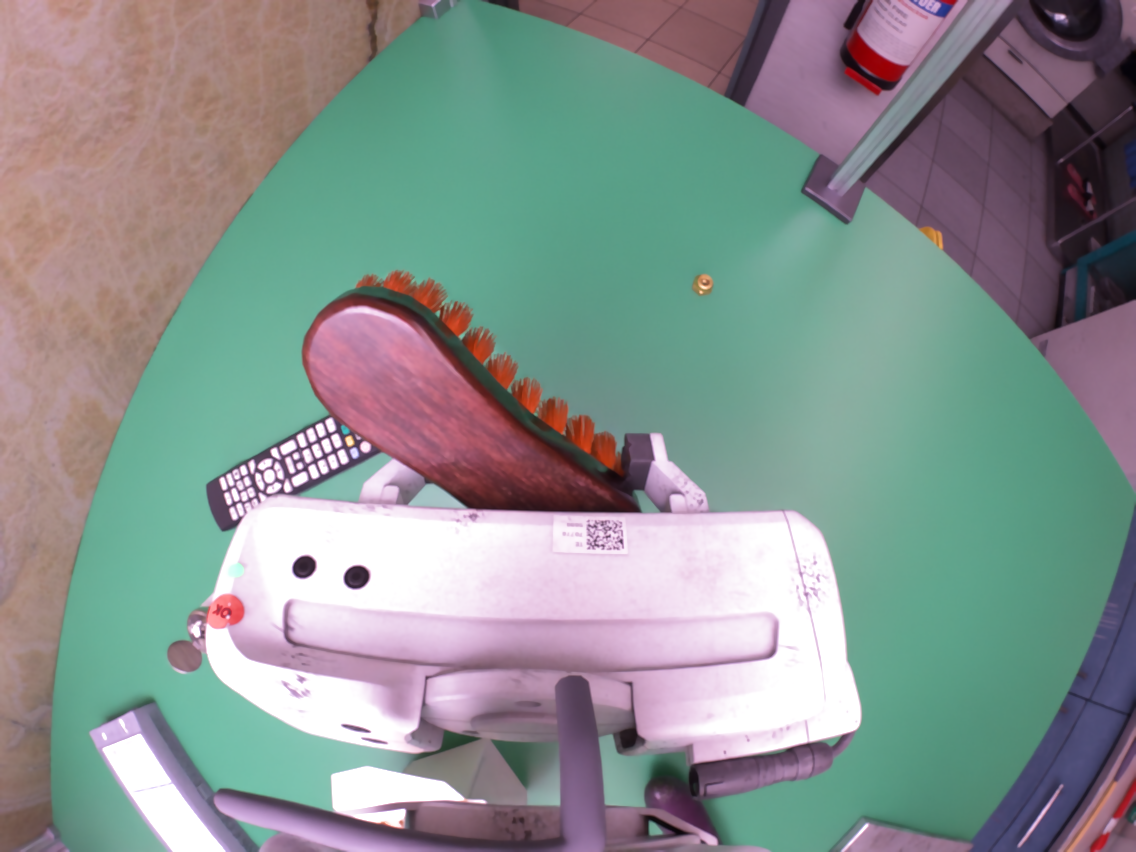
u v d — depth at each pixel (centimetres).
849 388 40.5
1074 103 133.2
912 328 41.0
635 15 150.5
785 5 80.7
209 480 41.4
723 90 144.4
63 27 13.7
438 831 7.6
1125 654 44.4
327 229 44.1
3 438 25.8
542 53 46.2
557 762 37.1
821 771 10.1
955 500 38.7
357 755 37.5
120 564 40.5
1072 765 41.2
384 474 17.2
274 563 13.1
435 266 43.1
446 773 32.0
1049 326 129.9
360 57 45.3
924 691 36.1
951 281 41.5
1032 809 43.3
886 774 34.9
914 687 36.3
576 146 44.3
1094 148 138.4
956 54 19.6
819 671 11.2
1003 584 37.0
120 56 20.4
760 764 10.3
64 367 31.5
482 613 12.7
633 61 45.7
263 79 36.1
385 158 44.9
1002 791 32.3
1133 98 88.0
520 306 42.3
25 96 14.4
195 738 37.7
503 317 42.3
